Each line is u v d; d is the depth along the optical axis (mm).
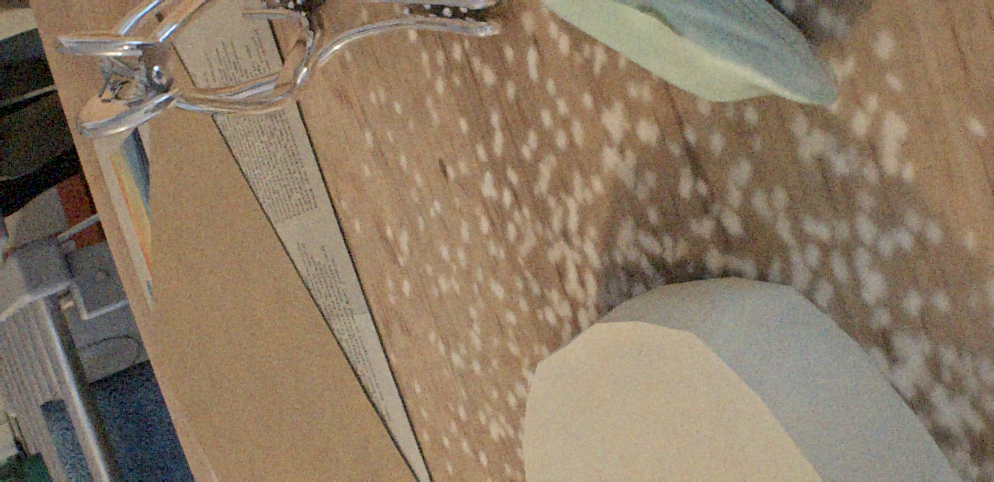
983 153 123
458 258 238
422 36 221
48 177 984
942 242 132
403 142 243
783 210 153
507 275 223
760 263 161
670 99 166
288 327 344
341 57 255
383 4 231
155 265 466
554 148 195
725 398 146
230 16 305
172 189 408
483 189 219
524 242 214
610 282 194
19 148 758
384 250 269
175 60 357
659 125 170
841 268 147
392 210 258
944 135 127
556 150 195
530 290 218
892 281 141
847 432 139
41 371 794
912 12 125
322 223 294
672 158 170
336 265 295
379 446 309
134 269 517
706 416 150
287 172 304
